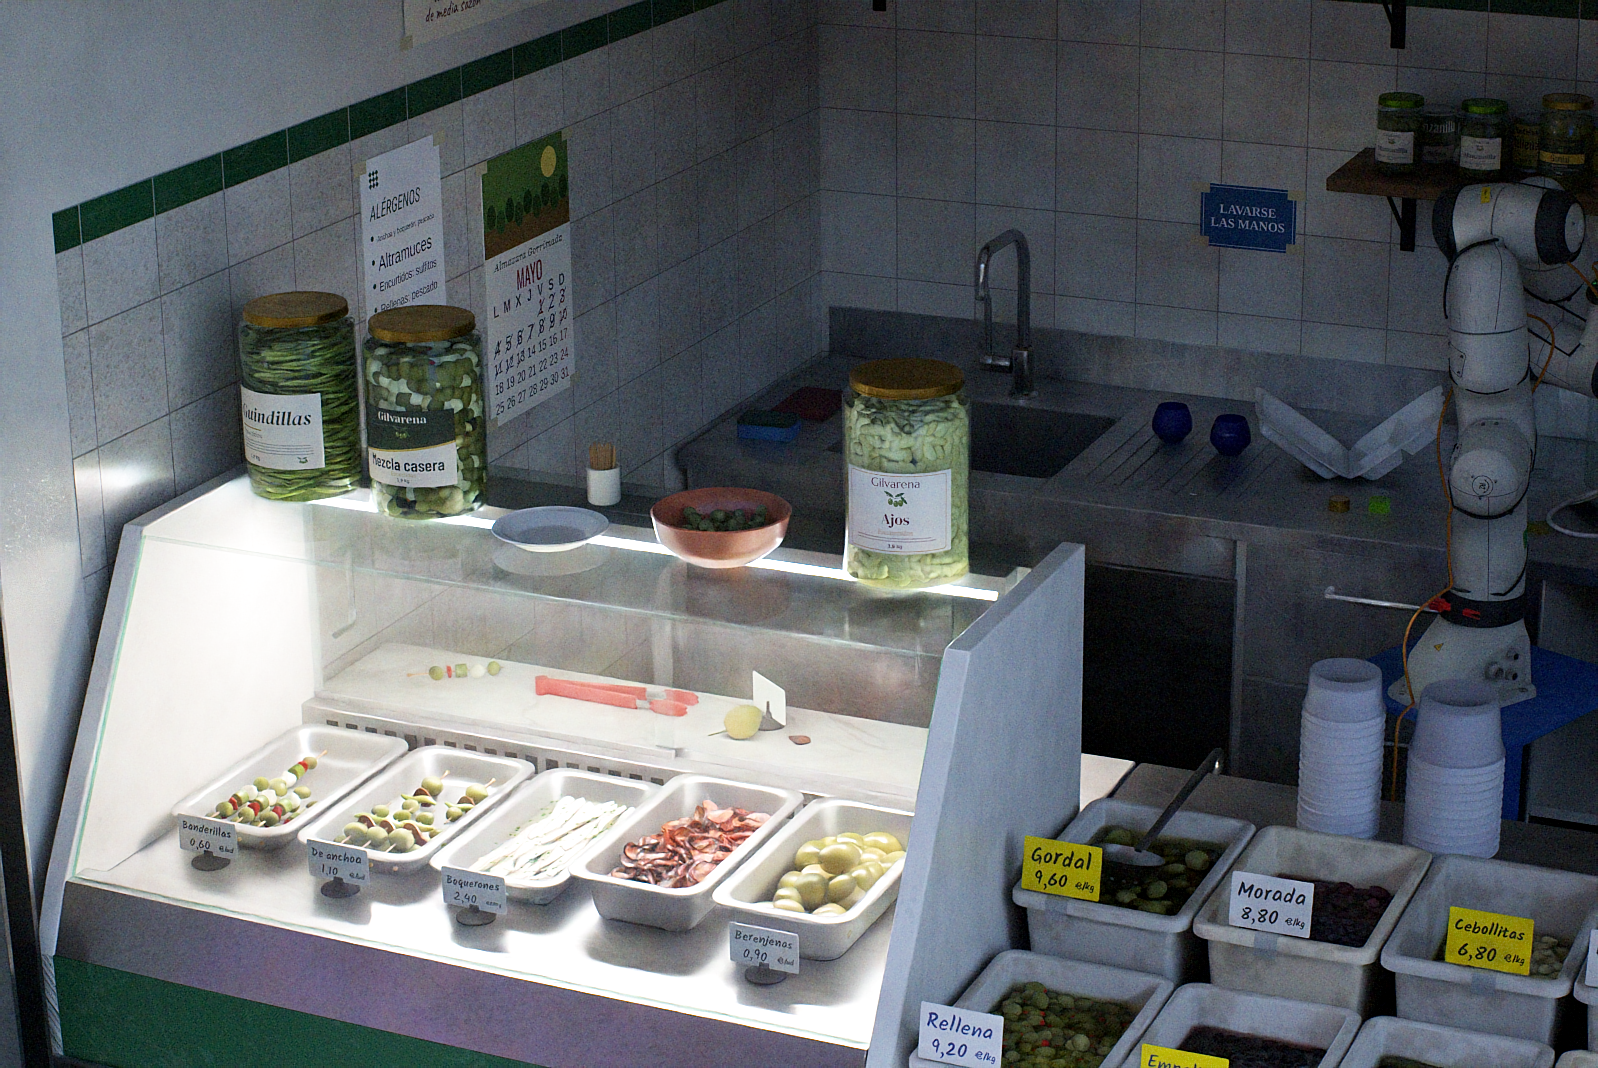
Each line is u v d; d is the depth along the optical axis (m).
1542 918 3.588
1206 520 4.886
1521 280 4.328
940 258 5.643
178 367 3.934
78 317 3.730
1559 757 5.019
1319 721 3.726
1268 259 5.389
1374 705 3.720
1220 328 5.462
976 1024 3.274
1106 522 4.957
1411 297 5.303
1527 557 4.448
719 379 5.404
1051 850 3.530
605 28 4.869
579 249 4.880
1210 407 5.436
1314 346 5.401
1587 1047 3.468
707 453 5.224
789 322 5.645
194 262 3.938
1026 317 5.459
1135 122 5.416
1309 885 3.412
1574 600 4.991
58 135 3.653
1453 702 3.693
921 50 5.540
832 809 3.829
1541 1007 3.340
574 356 4.907
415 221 4.412
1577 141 4.897
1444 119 5.113
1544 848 3.730
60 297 3.693
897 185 5.636
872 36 5.571
